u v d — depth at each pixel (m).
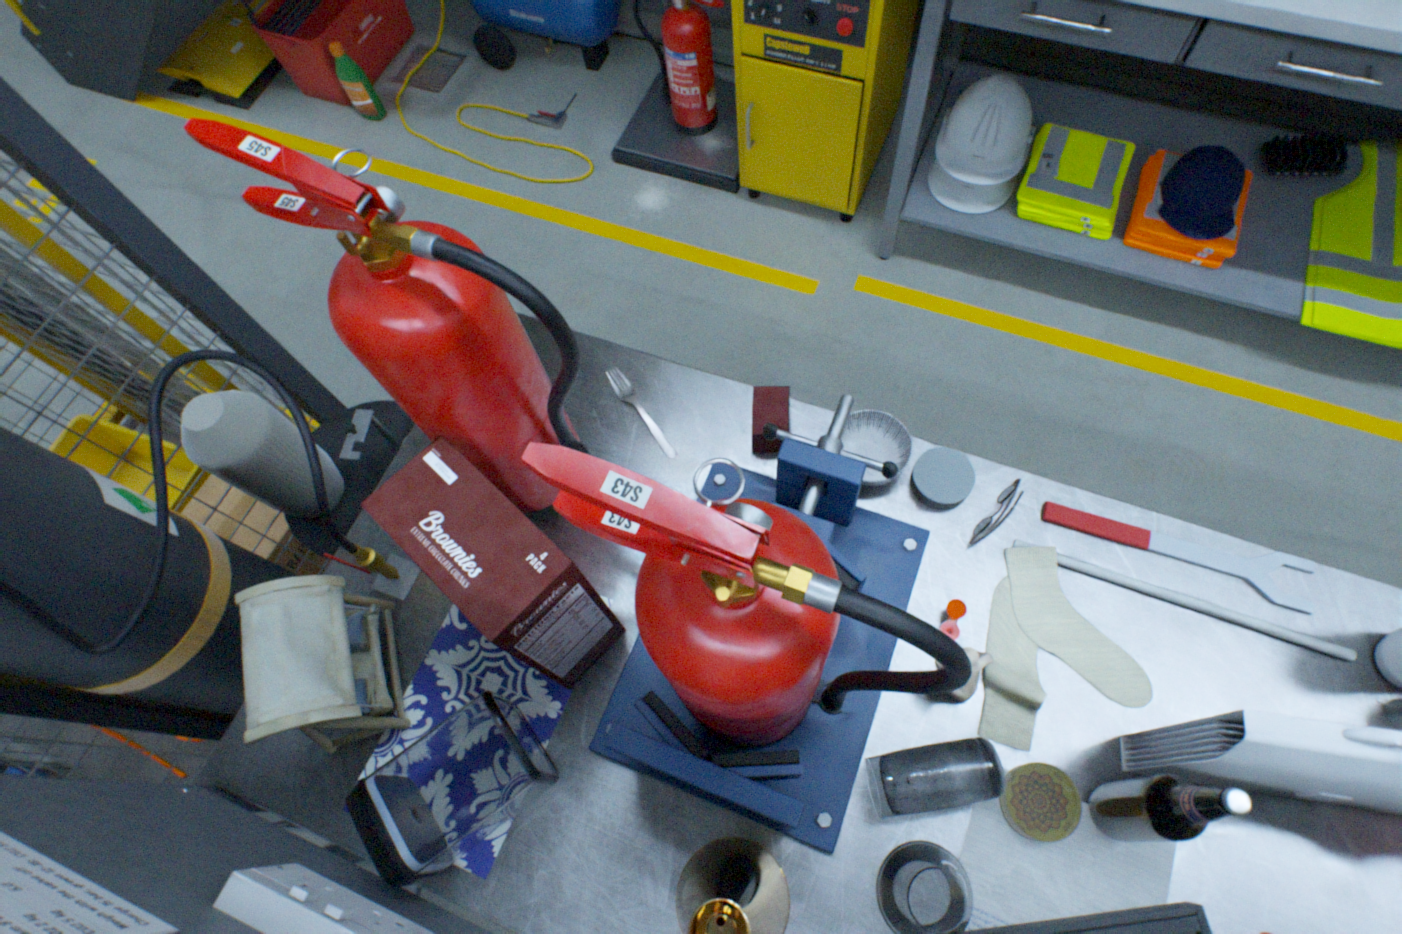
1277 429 1.917
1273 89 2.054
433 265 0.639
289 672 0.774
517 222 2.333
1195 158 1.826
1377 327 1.785
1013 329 2.078
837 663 0.893
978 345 2.065
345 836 0.856
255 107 2.609
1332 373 1.973
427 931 0.626
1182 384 1.983
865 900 0.803
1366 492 1.837
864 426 1.015
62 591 0.754
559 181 2.381
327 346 2.180
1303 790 0.753
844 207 2.165
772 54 1.829
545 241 2.296
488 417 0.757
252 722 0.752
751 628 0.486
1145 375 2.000
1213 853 0.803
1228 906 0.783
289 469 1.154
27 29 2.491
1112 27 1.421
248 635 0.792
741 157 2.161
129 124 2.608
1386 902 0.777
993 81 1.873
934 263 2.185
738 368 2.076
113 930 0.466
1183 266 1.900
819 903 0.804
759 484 0.992
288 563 1.719
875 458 1.006
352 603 0.900
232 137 0.559
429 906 0.787
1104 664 0.886
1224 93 2.110
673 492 0.420
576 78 2.582
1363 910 0.775
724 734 0.749
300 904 0.568
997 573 0.939
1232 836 0.809
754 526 0.430
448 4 2.780
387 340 0.632
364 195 0.571
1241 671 0.876
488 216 2.349
